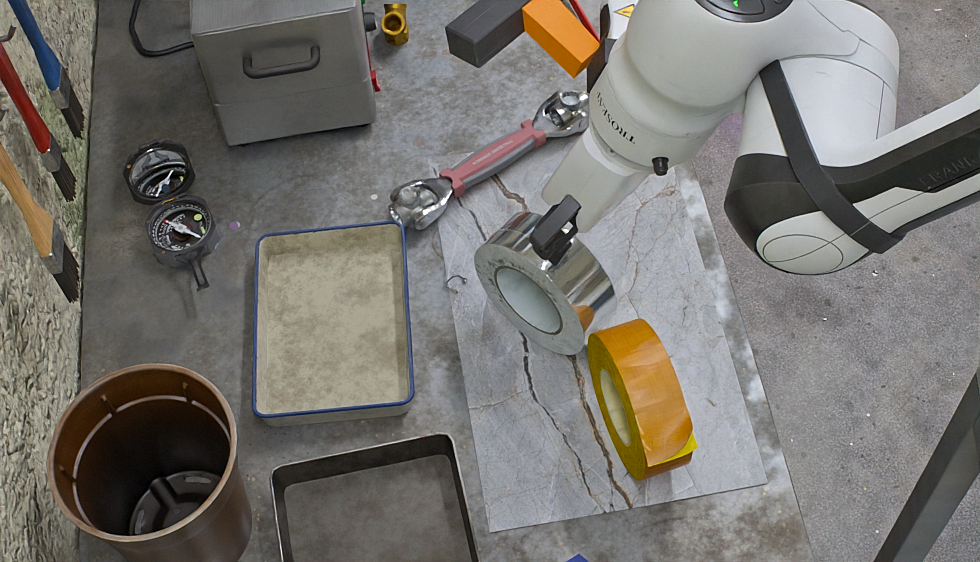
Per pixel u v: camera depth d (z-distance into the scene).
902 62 2.610
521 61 1.442
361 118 1.371
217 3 1.252
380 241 1.301
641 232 1.299
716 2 0.710
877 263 2.328
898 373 2.196
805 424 2.149
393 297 1.266
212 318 1.264
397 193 1.303
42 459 1.083
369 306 1.262
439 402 1.200
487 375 1.213
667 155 0.846
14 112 1.151
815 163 0.706
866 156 0.698
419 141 1.381
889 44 0.772
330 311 1.260
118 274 1.299
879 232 0.720
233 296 1.277
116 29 1.506
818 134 0.728
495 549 1.115
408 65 1.446
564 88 1.416
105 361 1.240
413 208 1.289
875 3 2.712
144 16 1.516
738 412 1.179
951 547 2.008
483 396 1.201
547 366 1.216
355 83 1.326
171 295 1.281
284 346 1.240
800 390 2.186
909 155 0.674
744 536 1.111
